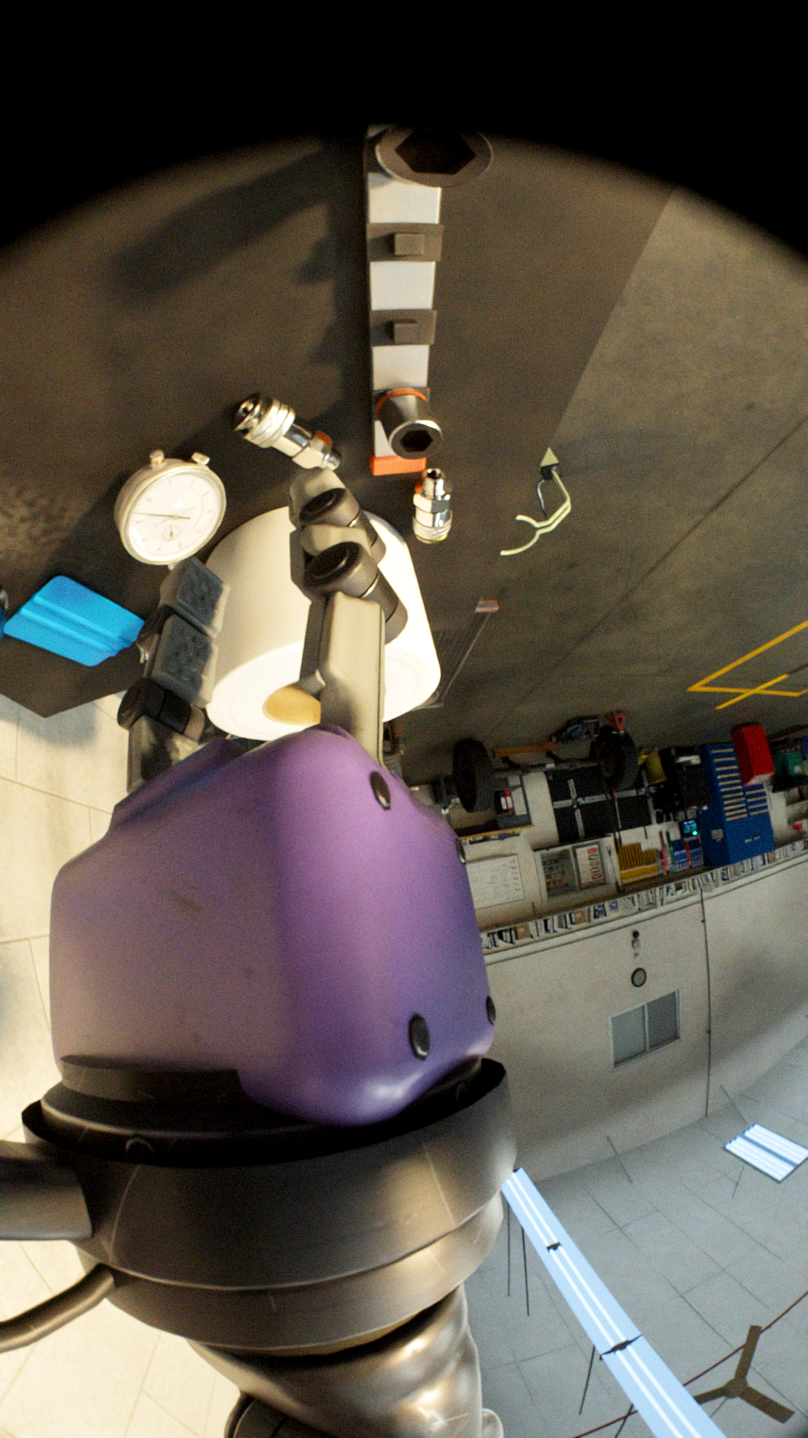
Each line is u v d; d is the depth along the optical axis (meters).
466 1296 3.799
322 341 0.101
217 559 0.225
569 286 0.066
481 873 6.530
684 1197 4.670
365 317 0.090
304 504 0.078
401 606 0.076
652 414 0.745
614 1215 4.857
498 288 0.074
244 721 0.283
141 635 0.094
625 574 1.714
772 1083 6.505
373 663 0.065
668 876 6.926
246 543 0.212
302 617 0.204
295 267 0.058
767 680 3.312
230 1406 0.300
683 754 6.389
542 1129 6.347
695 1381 1.382
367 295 0.077
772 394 0.478
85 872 0.054
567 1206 5.364
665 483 1.059
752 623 2.144
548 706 3.726
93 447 0.120
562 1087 6.437
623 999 6.661
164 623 0.092
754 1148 3.928
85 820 0.623
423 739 4.206
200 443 0.145
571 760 4.659
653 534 1.383
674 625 2.250
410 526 0.249
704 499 1.101
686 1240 3.742
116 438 0.121
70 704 0.361
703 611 2.045
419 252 0.051
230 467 0.168
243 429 0.132
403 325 0.089
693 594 1.860
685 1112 6.684
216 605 0.106
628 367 0.585
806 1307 1.485
